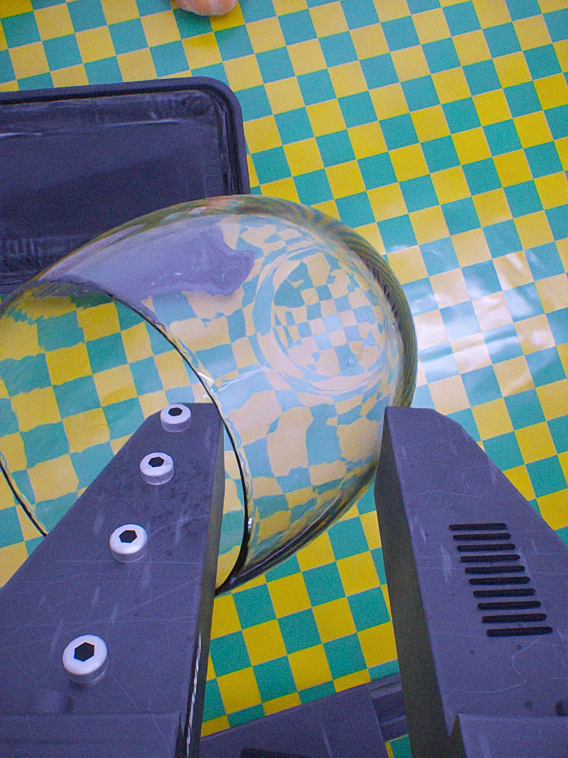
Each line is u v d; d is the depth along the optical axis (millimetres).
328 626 495
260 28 546
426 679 105
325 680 490
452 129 544
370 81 545
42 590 108
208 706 484
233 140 506
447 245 533
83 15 539
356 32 549
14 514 493
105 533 118
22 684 95
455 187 538
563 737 86
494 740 85
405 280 528
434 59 550
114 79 534
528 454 517
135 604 106
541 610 109
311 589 497
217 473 138
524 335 527
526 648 103
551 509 513
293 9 549
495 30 556
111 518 121
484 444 516
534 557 117
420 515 124
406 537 123
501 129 546
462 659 101
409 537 120
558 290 533
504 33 556
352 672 492
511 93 550
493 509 126
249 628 492
